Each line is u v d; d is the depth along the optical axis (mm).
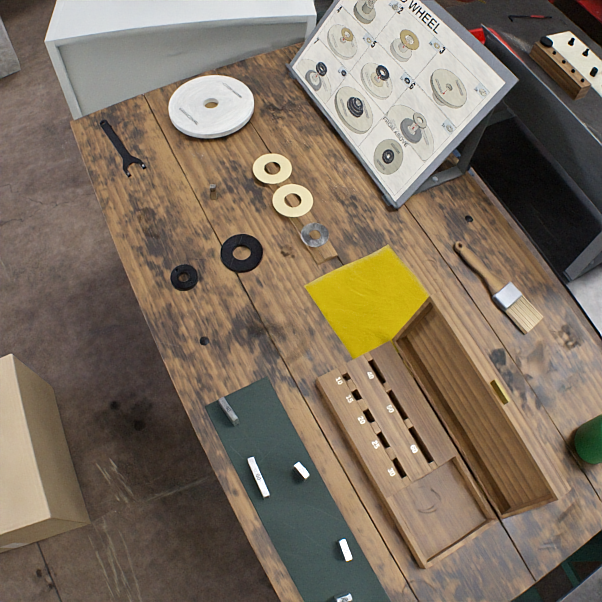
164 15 1327
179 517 1474
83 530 1433
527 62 1236
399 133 967
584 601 689
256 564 1426
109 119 1068
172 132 1056
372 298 907
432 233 975
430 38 898
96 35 1295
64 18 1321
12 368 1317
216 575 1405
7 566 1358
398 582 705
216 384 828
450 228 983
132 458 1543
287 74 1150
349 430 777
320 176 1021
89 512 1459
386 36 964
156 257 924
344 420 783
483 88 839
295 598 690
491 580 707
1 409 1263
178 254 928
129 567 1396
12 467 1199
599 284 947
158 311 878
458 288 926
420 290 919
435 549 721
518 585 703
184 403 811
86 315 1744
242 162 1027
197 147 1040
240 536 1460
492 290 915
